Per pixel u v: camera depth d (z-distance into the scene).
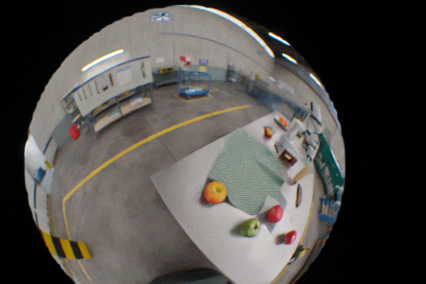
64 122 1.598
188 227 0.321
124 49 1.250
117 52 1.099
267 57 3.099
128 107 2.085
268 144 0.542
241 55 3.214
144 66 1.217
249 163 0.452
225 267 0.220
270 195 0.361
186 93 2.498
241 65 4.140
